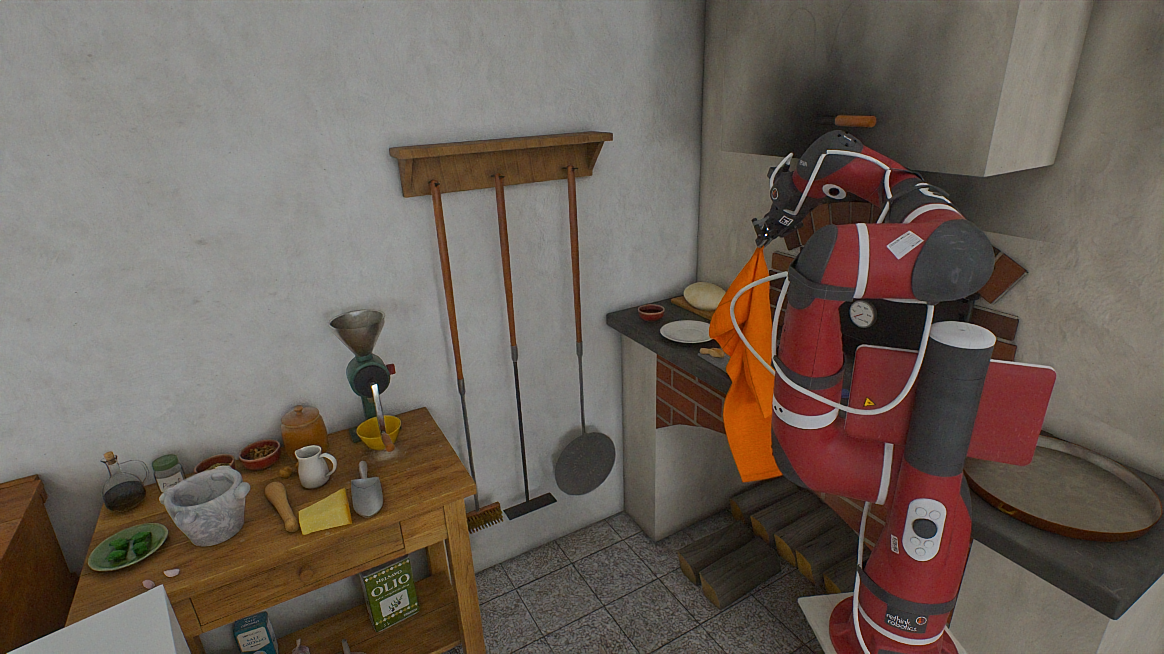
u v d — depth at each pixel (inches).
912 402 34.88
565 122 76.39
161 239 58.49
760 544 91.25
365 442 67.74
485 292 78.18
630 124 81.36
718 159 85.65
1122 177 46.29
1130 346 48.18
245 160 59.95
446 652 79.16
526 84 72.24
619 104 79.56
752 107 63.81
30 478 58.39
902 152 50.32
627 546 96.31
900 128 50.07
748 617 82.52
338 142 63.78
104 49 52.02
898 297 31.07
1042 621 44.63
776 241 79.38
